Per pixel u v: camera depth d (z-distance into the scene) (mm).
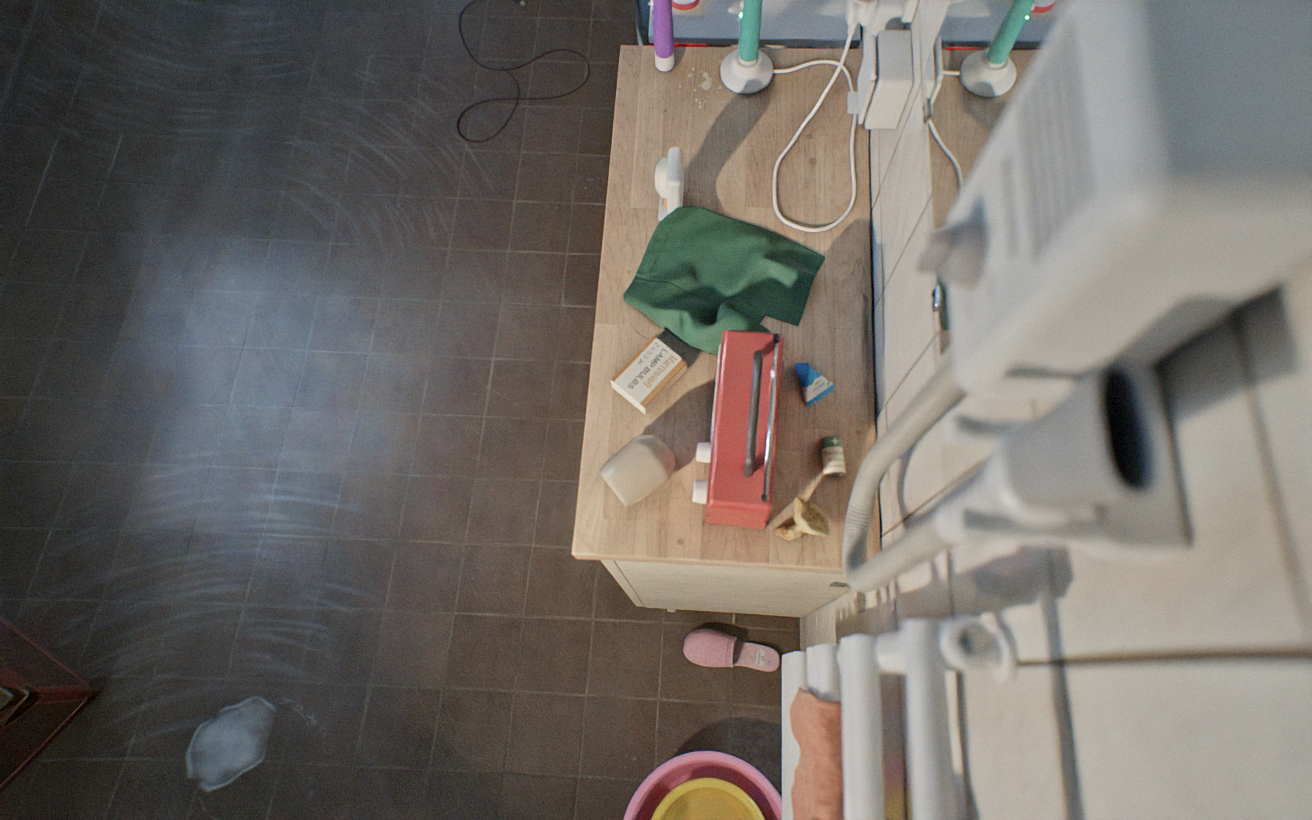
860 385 1046
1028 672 545
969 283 416
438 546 1816
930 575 776
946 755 462
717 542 982
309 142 2206
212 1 2377
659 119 1201
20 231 2129
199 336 2015
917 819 456
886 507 965
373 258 2077
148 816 1656
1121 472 329
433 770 1661
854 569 767
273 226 2117
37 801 1676
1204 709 363
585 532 991
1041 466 338
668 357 1036
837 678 814
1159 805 396
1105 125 295
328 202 2138
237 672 1740
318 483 1876
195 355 1997
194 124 2234
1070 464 320
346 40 2320
